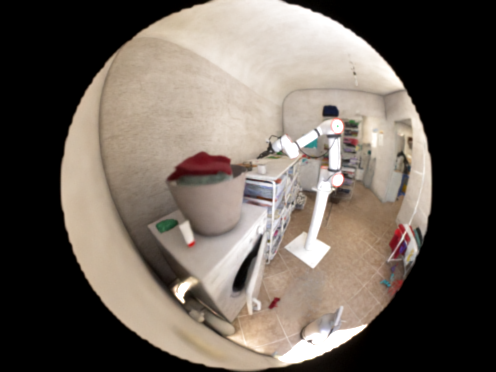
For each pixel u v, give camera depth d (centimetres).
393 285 39.8
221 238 57.2
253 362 8.3
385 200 197.9
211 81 102.3
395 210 162.1
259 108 198.0
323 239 147.5
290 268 114.7
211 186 44.3
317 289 85.0
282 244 150.0
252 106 177.3
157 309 11.5
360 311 43.5
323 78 174.6
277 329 56.9
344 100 220.6
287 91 270.8
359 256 105.3
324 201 108.0
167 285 87.0
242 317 70.0
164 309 15.1
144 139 66.1
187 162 55.9
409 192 100.8
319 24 35.5
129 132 56.0
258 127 204.3
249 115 174.0
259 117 202.5
